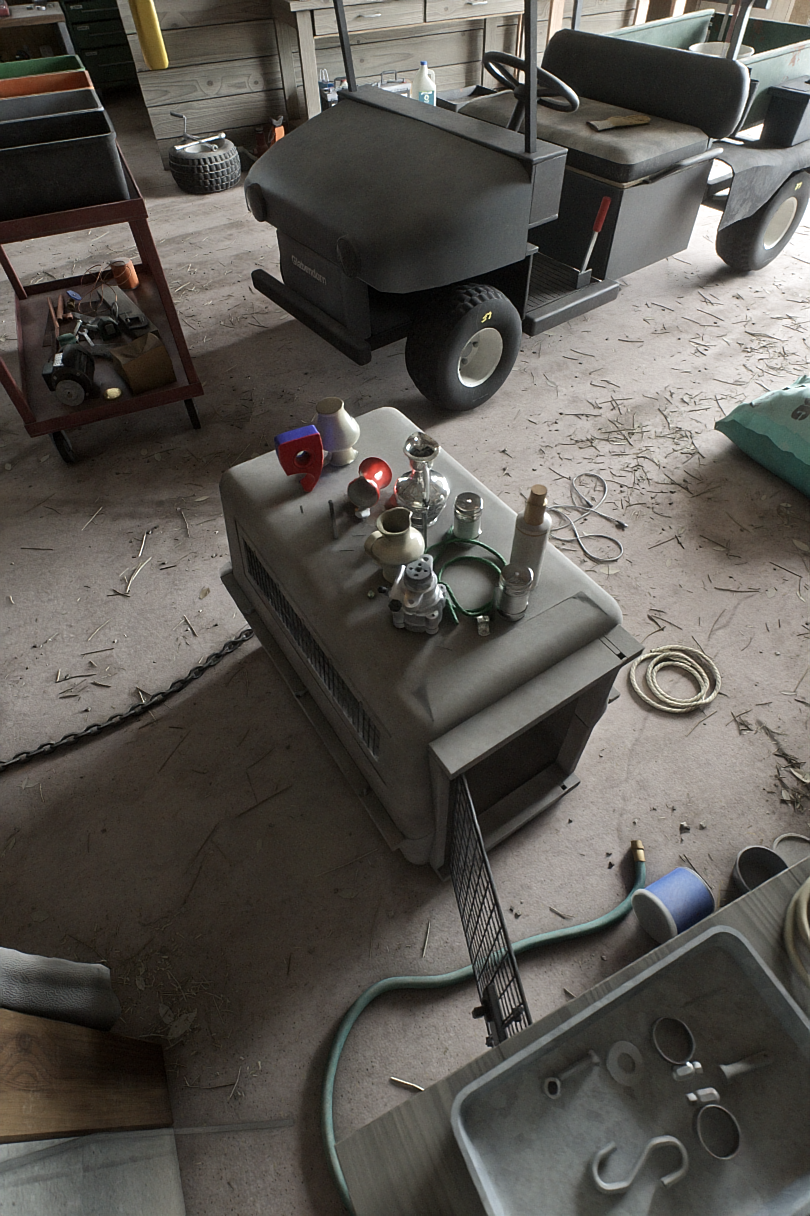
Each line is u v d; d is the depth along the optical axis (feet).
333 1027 3.981
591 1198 1.582
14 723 5.420
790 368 8.548
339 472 4.242
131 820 4.856
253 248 11.512
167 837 4.766
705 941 1.873
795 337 9.059
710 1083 1.719
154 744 5.258
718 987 1.859
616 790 4.903
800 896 1.975
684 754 5.076
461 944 4.257
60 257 11.489
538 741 5.162
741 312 9.555
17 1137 2.300
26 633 6.034
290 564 3.745
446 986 4.105
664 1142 1.631
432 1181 1.619
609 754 5.094
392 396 8.390
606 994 1.867
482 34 14.878
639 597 6.112
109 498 7.241
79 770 5.129
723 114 7.813
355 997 4.080
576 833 4.703
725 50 7.837
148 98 13.302
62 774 5.111
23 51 17.174
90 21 17.540
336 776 5.037
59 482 7.446
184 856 4.674
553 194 6.675
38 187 5.521
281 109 14.359
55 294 9.104
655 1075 1.733
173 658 5.805
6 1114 2.275
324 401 4.010
